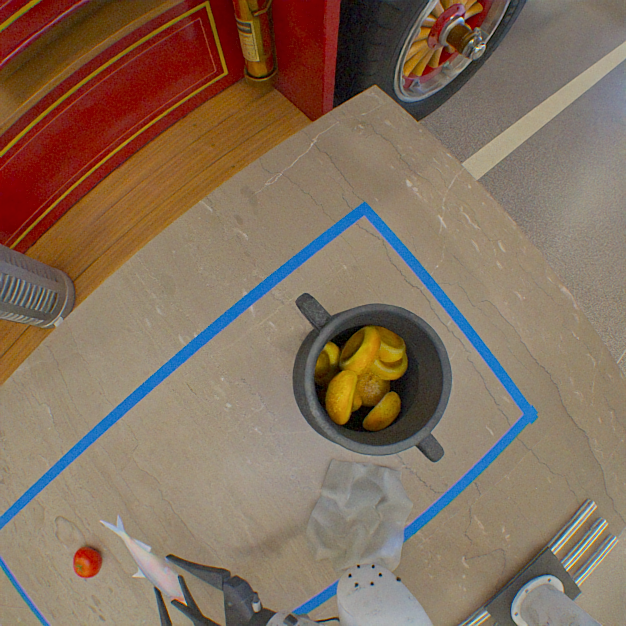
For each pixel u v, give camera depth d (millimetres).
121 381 622
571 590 531
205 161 921
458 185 683
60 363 625
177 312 642
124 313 641
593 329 640
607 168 1502
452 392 622
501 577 565
